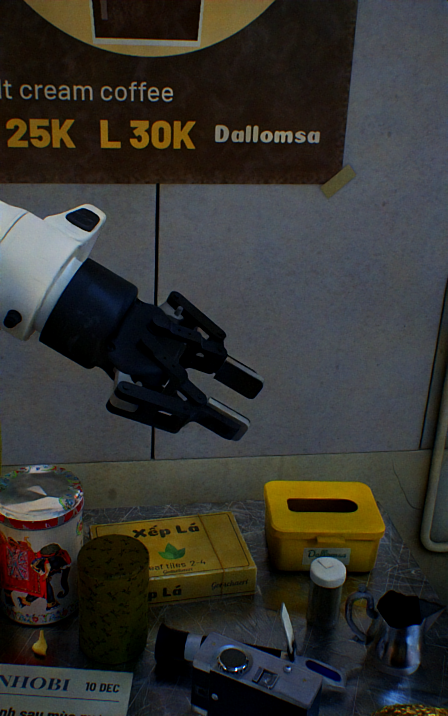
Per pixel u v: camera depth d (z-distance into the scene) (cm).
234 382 65.9
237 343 120.1
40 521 86.0
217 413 61.1
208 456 127.0
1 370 116.2
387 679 86.6
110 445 123.6
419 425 130.7
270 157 109.7
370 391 126.8
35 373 117.1
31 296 58.1
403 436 131.1
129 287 61.2
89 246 66.1
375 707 83.0
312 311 119.9
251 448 127.6
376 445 131.0
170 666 86.8
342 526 100.1
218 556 98.2
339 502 110.5
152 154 107.2
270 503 104.0
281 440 127.9
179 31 101.6
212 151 108.2
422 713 77.6
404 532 138.9
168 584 94.4
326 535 99.4
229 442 126.6
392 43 106.4
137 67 102.6
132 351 60.6
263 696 76.4
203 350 64.5
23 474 92.3
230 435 61.4
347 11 103.8
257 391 65.8
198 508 114.3
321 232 115.2
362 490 107.8
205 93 105.0
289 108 107.4
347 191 113.4
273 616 94.7
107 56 101.6
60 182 106.9
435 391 128.8
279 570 102.1
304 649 90.1
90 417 121.2
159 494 128.4
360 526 100.3
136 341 61.5
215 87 104.9
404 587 100.6
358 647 90.7
